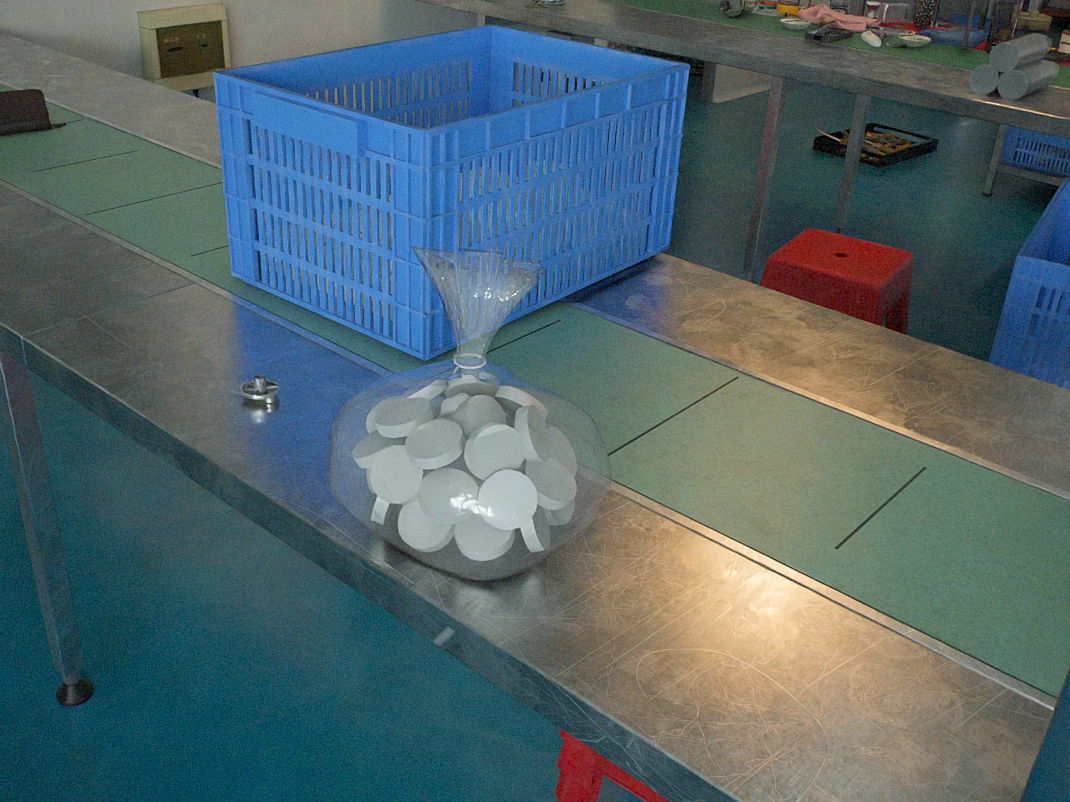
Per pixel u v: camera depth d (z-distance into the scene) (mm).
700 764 778
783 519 1054
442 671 1947
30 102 2064
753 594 951
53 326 1345
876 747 801
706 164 4802
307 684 1902
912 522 1060
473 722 1843
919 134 5231
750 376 1317
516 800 1704
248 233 1431
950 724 825
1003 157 4555
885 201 4467
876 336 1437
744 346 1390
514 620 905
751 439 1185
